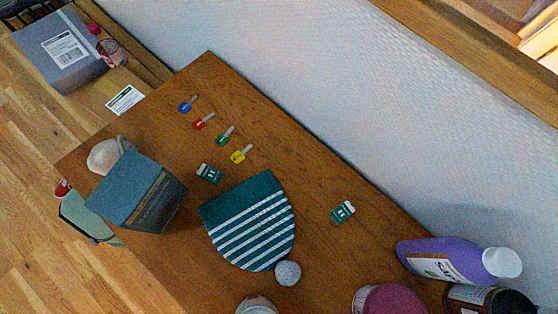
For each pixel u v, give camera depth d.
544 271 0.415
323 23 0.370
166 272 0.476
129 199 0.357
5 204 1.243
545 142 0.279
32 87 0.965
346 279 0.498
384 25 0.310
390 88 0.370
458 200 0.437
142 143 0.556
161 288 1.178
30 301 1.120
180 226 0.505
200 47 0.720
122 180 0.365
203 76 0.625
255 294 0.473
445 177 0.420
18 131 1.367
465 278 0.376
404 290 0.422
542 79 0.225
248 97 0.615
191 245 0.495
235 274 0.485
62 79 0.913
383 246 0.524
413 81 0.336
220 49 0.646
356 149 0.541
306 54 0.441
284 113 0.609
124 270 1.190
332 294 0.487
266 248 0.487
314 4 0.358
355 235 0.527
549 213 0.336
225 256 0.482
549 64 0.220
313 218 0.532
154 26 0.854
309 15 0.378
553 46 0.211
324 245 0.516
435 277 0.450
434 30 0.252
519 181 0.333
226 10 0.511
